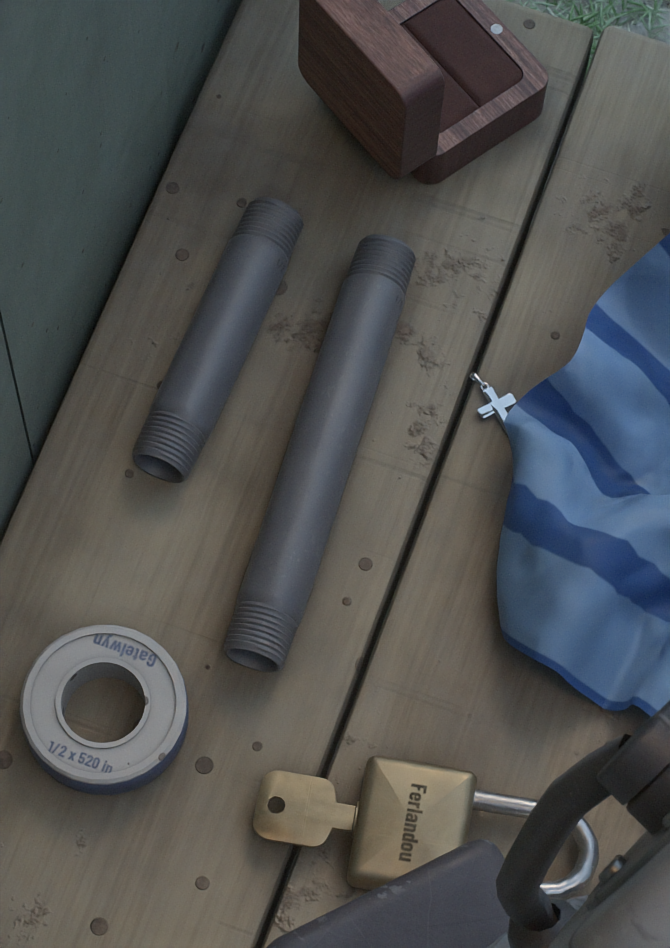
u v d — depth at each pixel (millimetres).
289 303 816
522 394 804
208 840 745
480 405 802
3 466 764
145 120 798
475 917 413
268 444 796
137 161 806
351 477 792
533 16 861
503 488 791
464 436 798
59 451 794
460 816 734
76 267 774
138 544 782
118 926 734
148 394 802
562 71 853
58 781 748
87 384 803
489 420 800
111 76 736
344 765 755
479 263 823
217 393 785
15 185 674
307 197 831
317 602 775
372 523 786
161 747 740
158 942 732
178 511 786
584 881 732
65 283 767
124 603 774
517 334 813
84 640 754
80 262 777
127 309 814
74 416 799
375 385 791
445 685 765
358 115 805
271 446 796
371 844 730
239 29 857
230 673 766
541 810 316
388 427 799
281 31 857
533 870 325
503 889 332
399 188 833
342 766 755
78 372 806
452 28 834
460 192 833
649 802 296
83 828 746
